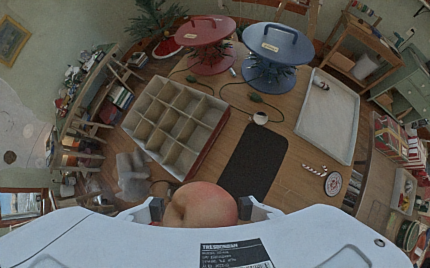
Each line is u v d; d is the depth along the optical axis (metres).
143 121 0.353
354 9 0.409
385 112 0.747
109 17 0.999
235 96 0.391
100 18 0.899
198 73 0.438
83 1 0.548
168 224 0.084
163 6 1.530
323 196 0.253
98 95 1.159
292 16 0.947
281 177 0.298
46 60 0.553
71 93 0.734
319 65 1.023
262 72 0.327
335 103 0.315
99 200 1.080
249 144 0.339
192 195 0.094
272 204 0.282
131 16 1.275
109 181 1.189
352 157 0.257
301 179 0.284
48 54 0.544
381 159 0.202
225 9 1.292
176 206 0.092
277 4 0.897
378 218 0.145
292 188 0.283
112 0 0.854
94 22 0.864
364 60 0.615
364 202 0.188
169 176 0.355
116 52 1.452
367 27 0.371
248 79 0.393
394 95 0.592
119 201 1.090
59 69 0.768
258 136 0.341
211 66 0.403
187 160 0.357
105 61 0.859
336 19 0.636
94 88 1.404
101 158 1.215
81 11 0.616
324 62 0.932
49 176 0.928
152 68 1.577
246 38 0.271
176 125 0.396
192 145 0.367
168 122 0.359
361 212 0.181
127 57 1.676
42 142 0.790
